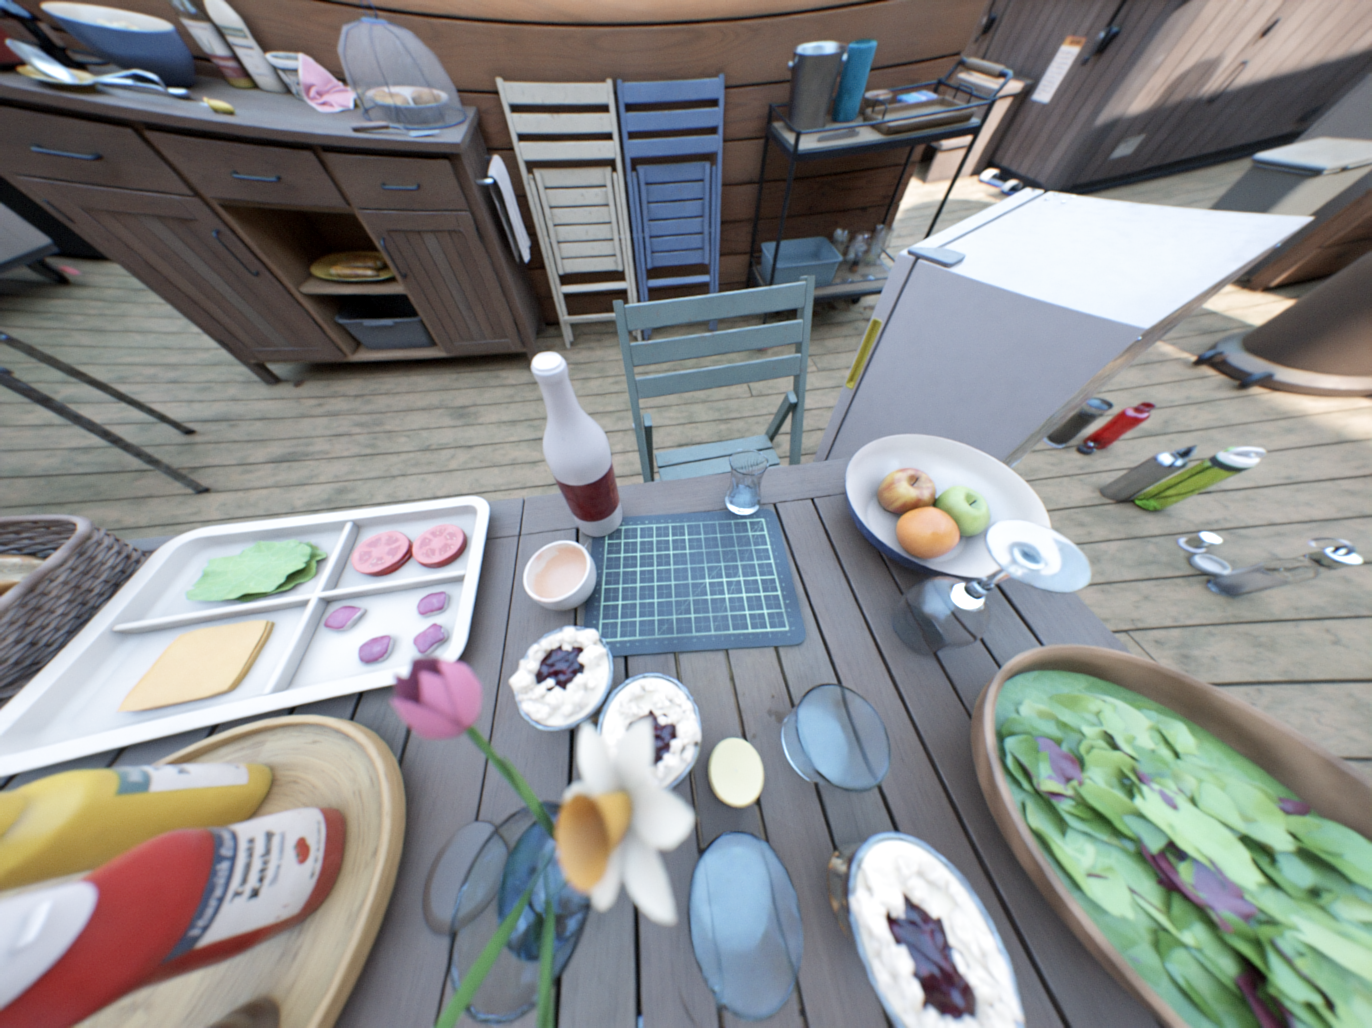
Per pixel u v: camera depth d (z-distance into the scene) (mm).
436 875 381
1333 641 1260
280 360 1926
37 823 295
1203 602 1317
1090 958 364
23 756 440
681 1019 339
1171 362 2008
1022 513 558
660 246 1995
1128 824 349
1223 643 1247
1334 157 2008
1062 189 3112
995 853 393
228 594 537
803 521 616
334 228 1889
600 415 1886
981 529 552
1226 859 336
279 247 1689
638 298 2287
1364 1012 315
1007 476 578
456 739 447
